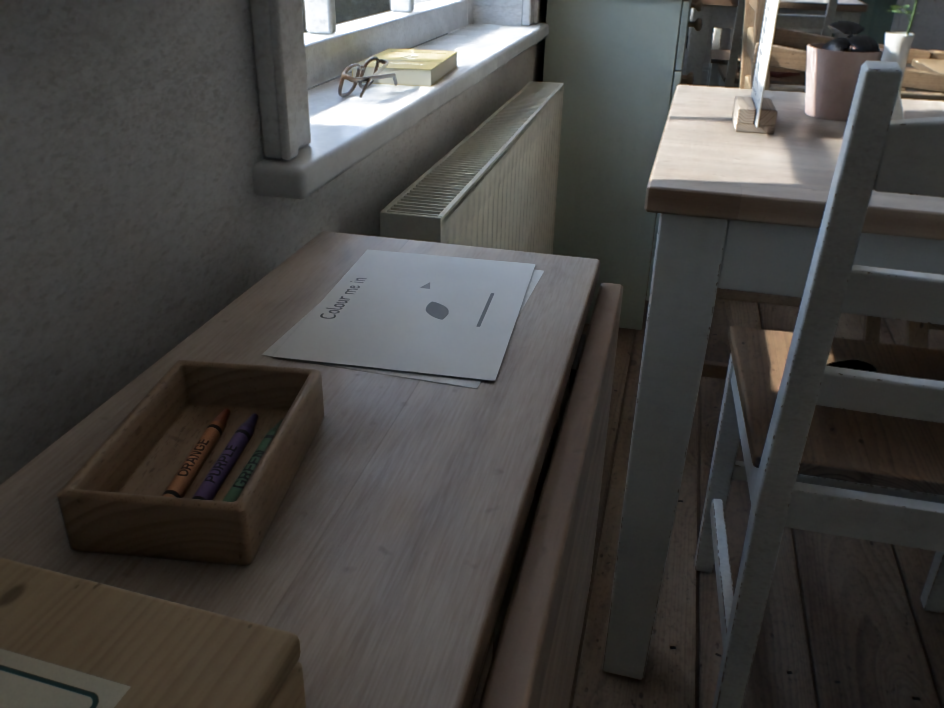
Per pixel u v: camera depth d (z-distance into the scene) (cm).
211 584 36.1
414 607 35.1
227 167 71.2
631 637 120.8
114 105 55.9
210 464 43.2
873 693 123.4
